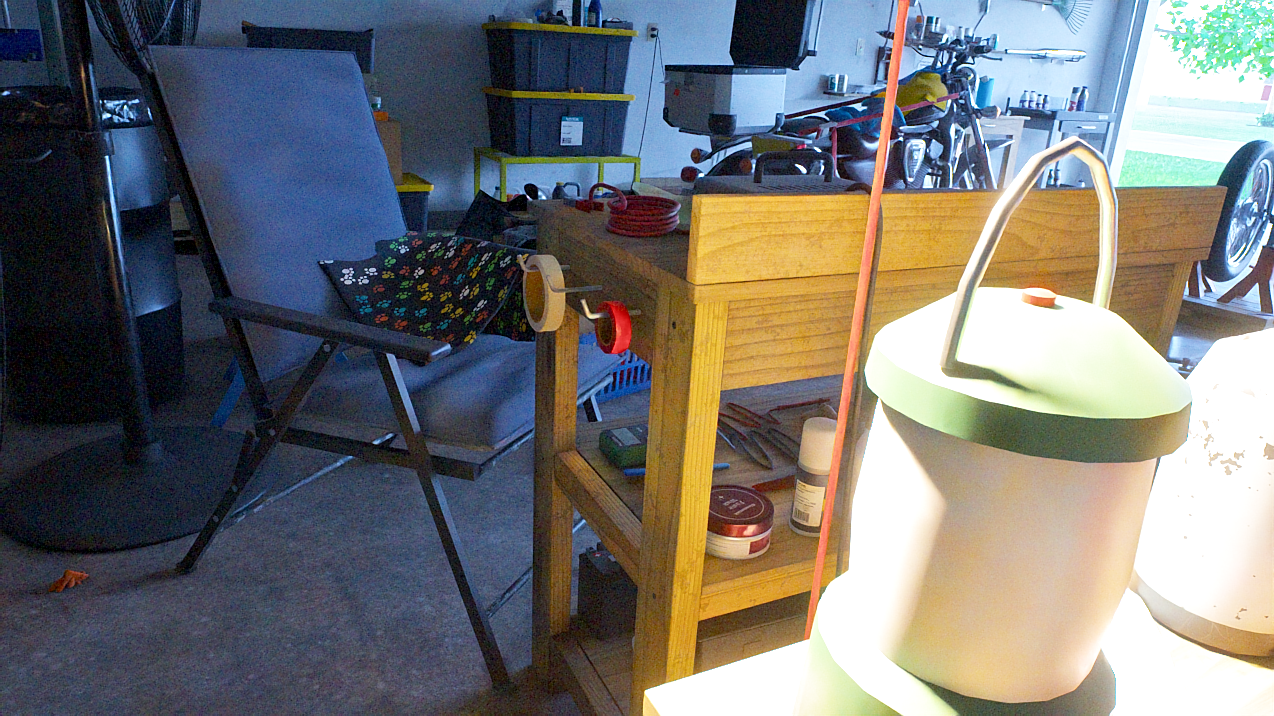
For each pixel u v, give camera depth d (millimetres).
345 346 1677
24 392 2283
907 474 307
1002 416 271
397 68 4721
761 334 882
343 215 1687
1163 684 442
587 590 1394
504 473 2188
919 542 305
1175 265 1163
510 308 1925
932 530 300
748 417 1435
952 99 4209
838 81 5982
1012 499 282
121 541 1767
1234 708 431
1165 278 1165
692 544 933
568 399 1253
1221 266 3801
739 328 866
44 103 2014
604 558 1374
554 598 1367
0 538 1782
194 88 1415
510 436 1358
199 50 1458
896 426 313
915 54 6251
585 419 2540
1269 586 450
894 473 313
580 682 1286
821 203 839
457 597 1681
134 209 2244
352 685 1432
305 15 4432
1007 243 976
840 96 6088
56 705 1346
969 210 932
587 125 4752
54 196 2100
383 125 4284
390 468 2181
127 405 1930
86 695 1371
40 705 1344
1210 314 4092
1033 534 283
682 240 1005
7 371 2281
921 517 303
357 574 1735
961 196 919
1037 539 284
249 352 1530
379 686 1433
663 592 970
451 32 4782
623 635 1397
